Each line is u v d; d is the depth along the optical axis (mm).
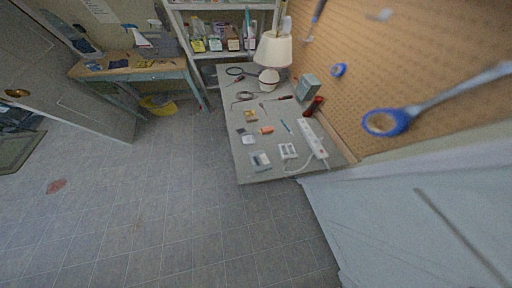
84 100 1190
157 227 1128
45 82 955
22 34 920
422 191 441
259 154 627
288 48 649
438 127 330
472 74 268
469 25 260
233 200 1269
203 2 885
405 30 347
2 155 1439
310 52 722
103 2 993
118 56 1224
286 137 716
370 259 707
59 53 1114
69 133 1637
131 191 1283
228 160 1506
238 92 918
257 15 1246
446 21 284
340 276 973
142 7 1058
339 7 507
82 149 1519
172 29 1228
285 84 1001
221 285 948
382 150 472
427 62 323
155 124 1767
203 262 1013
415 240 480
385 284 650
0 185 1271
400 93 387
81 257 1005
